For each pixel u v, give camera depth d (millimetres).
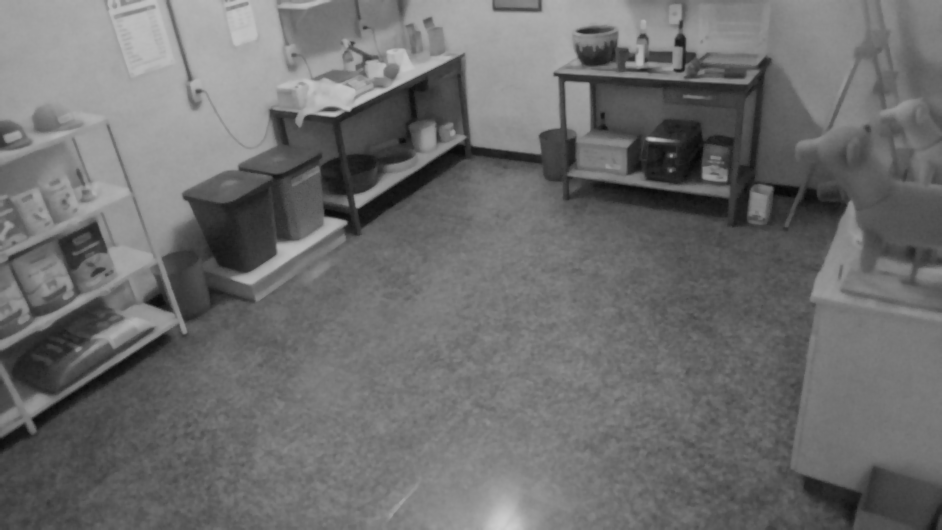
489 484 2931
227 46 4489
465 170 5788
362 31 5417
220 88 4504
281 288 4468
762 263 4149
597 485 2869
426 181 5678
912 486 2419
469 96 5821
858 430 2502
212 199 4130
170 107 4239
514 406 3319
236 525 2883
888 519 2529
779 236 4391
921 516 2449
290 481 3059
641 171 4929
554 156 5309
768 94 4601
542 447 3079
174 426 3444
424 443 3172
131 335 3835
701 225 4610
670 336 3650
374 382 3576
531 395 3373
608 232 4656
